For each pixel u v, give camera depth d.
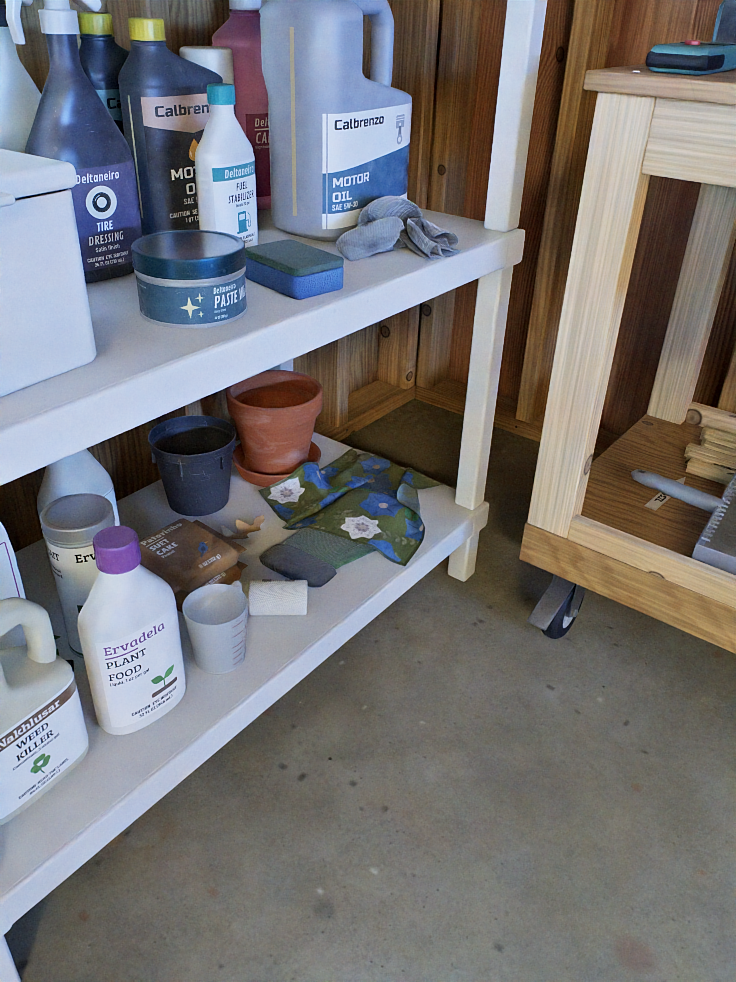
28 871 0.746
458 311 1.887
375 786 1.010
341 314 0.820
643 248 1.567
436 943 0.846
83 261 0.812
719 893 0.903
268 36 0.893
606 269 0.938
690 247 1.308
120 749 0.867
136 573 0.809
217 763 1.032
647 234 1.551
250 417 1.249
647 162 0.864
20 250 0.571
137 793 0.826
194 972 0.814
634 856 0.938
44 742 0.781
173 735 0.885
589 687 1.165
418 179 1.665
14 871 0.746
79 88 0.752
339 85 0.884
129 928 0.850
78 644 0.971
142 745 0.873
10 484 1.243
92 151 0.775
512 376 1.868
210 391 0.708
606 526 1.098
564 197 1.533
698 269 1.314
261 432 1.268
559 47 1.511
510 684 1.165
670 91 0.811
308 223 0.969
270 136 0.953
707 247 1.292
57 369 0.630
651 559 1.059
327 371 1.692
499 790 1.010
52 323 0.613
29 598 1.072
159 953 0.829
